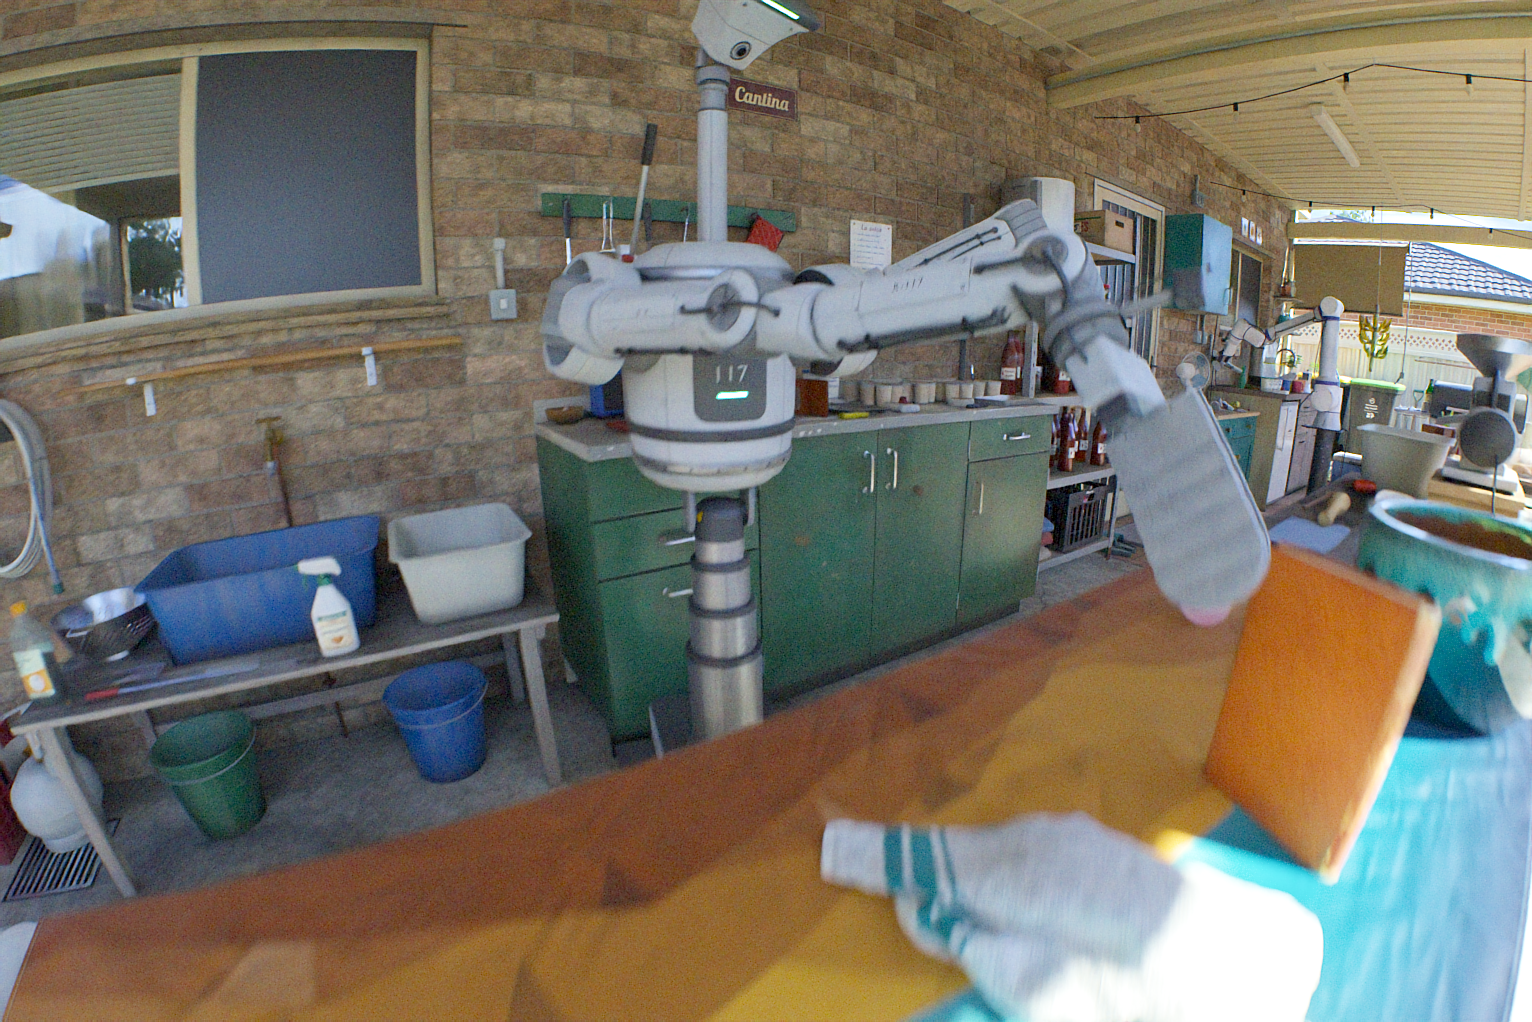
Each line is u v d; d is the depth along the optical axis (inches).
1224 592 16.37
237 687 43.36
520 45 61.23
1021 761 21.08
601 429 65.87
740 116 77.94
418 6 53.83
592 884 16.08
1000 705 24.61
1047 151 111.88
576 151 68.26
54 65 35.76
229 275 54.31
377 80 56.90
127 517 50.80
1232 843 16.16
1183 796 18.49
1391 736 12.57
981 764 21.06
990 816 18.53
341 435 62.34
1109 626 31.15
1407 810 15.78
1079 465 122.70
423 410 66.76
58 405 44.22
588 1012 12.27
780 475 67.46
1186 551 17.57
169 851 46.11
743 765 21.39
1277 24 75.21
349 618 49.31
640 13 66.98
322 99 54.35
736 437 42.17
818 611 75.15
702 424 41.53
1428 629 11.68
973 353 112.60
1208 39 79.56
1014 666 27.62
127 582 51.83
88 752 51.06
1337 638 14.26
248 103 50.06
